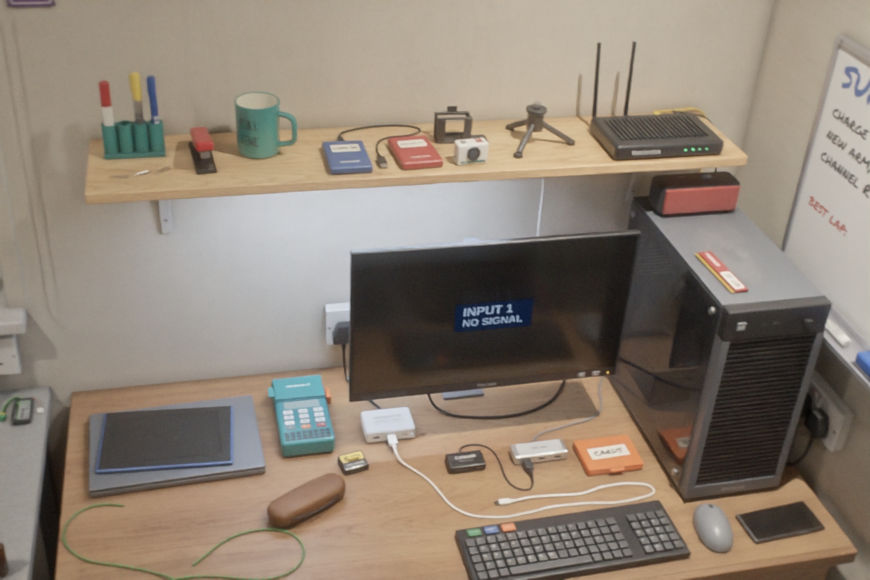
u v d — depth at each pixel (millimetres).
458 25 1935
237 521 1875
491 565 1789
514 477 2011
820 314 1798
